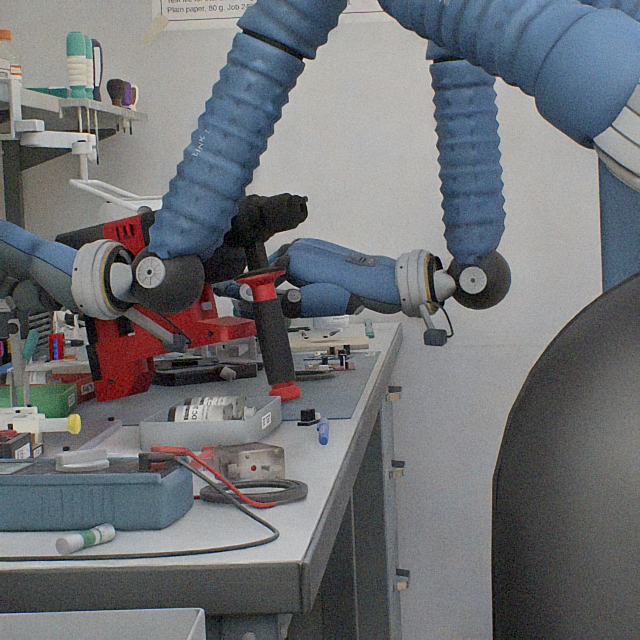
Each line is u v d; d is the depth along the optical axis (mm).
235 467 1467
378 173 3326
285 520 1305
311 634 2847
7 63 2655
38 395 1967
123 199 2356
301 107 3329
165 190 3361
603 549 1202
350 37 3312
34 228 3386
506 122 3300
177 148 3353
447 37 1728
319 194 3338
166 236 1856
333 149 3330
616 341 1217
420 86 3308
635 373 1207
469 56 1724
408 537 3369
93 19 3349
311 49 1859
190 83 3343
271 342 2025
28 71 3366
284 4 1832
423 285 2183
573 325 1245
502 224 2185
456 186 2163
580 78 1603
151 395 2188
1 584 1171
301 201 2015
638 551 1194
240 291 2189
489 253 2180
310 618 2846
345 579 1994
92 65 2762
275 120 1875
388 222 3331
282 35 1833
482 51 1696
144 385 2133
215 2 3324
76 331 2857
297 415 1922
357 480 2824
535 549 1222
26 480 1296
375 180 3327
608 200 1763
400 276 2193
